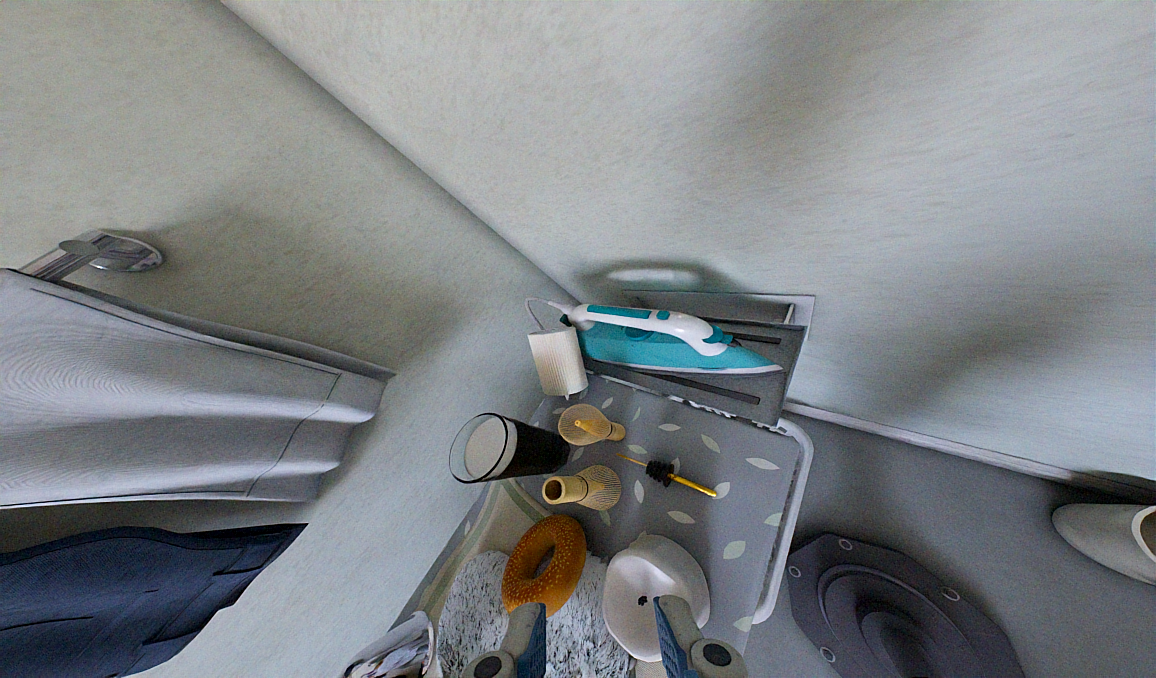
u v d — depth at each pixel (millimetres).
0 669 202
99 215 238
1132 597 512
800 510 797
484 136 295
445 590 345
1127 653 487
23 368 189
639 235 358
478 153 324
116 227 245
